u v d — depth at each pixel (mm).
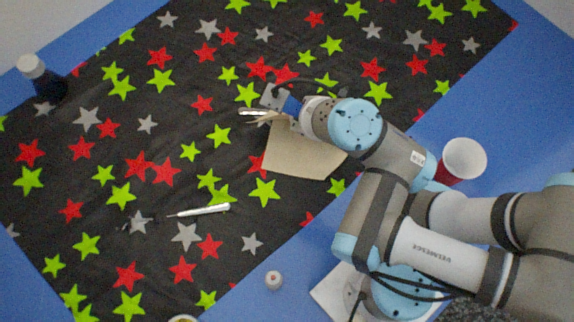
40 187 930
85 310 845
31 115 982
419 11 1088
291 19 1075
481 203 621
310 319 854
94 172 942
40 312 850
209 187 923
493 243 609
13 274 872
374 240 540
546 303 469
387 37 1062
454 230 651
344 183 938
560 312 462
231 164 952
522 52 1056
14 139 963
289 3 1090
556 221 506
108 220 909
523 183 949
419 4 1095
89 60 1030
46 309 852
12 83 1008
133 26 1062
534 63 1046
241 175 939
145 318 849
